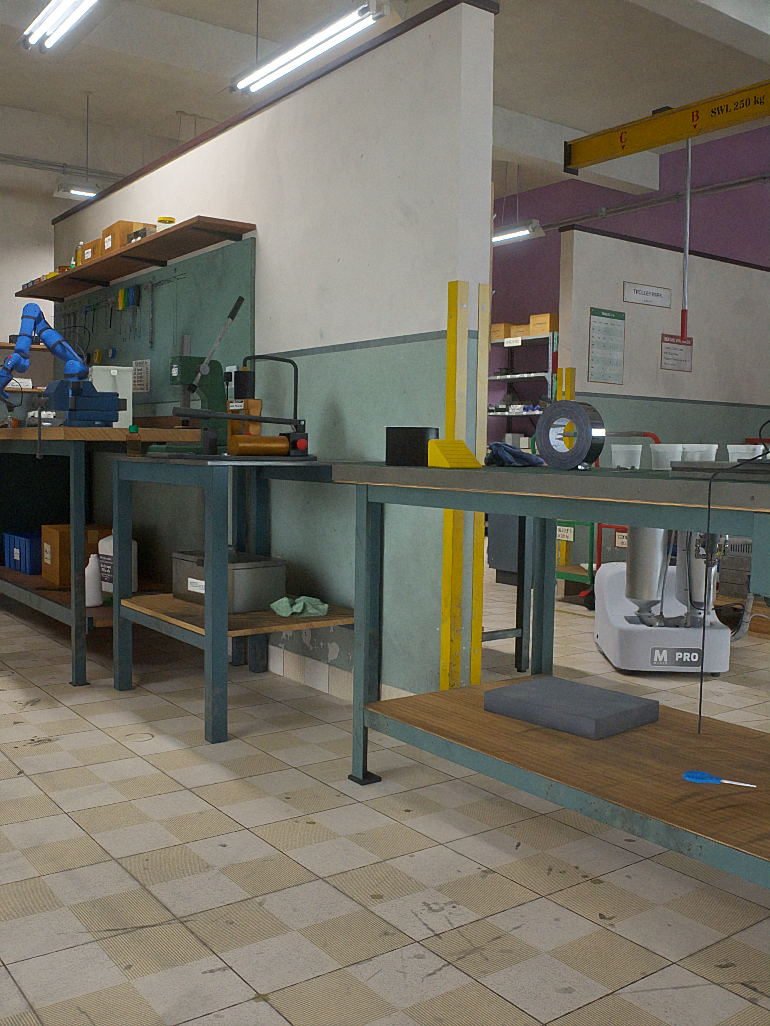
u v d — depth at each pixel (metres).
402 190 2.976
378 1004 1.483
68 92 6.937
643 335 5.989
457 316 2.790
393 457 2.378
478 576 2.903
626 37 5.862
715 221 7.798
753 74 6.376
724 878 1.941
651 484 1.665
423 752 2.745
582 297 5.653
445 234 2.820
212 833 2.140
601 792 1.872
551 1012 1.465
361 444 3.191
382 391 3.090
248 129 3.740
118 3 3.871
